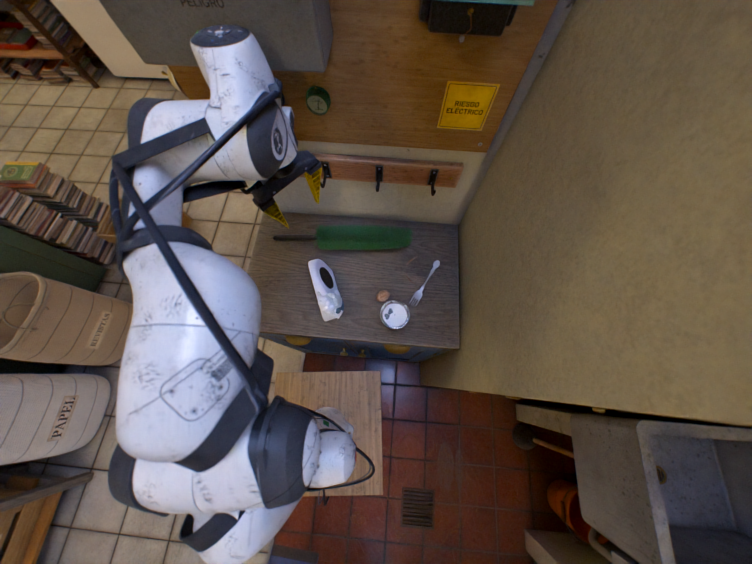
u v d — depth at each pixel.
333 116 0.610
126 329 1.673
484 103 0.552
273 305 0.904
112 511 1.440
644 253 0.265
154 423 0.201
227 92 0.306
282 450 0.262
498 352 0.580
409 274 0.941
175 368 0.211
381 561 1.371
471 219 0.855
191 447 0.213
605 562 1.172
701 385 0.208
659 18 0.266
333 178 0.802
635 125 0.286
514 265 0.539
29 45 2.324
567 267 0.379
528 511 1.440
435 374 1.210
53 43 2.187
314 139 0.675
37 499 1.243
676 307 0.231
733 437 0.769
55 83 2.564
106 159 2.253
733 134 0.200
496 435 1.563
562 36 0.432
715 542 0.829
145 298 0.229
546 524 1.421
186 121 0.305
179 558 1.374
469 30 0.386
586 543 1.316
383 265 0.952
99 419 1.554
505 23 0.381
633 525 0.763
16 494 1.194
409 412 1.605
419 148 0.696
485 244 0.713
